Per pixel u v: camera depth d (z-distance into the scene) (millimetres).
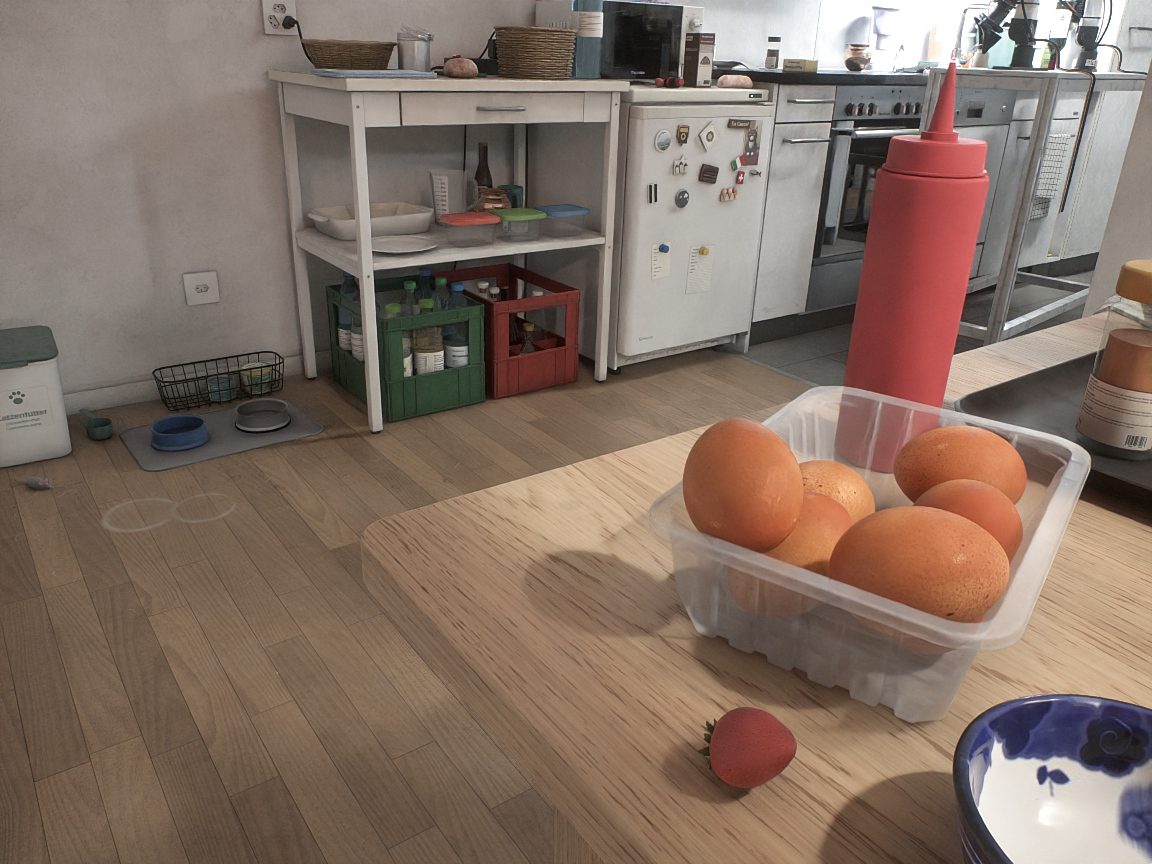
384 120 2036
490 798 1201
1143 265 469
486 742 1297
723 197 2665
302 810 1172
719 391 2675
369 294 2156
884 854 249
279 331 2623
